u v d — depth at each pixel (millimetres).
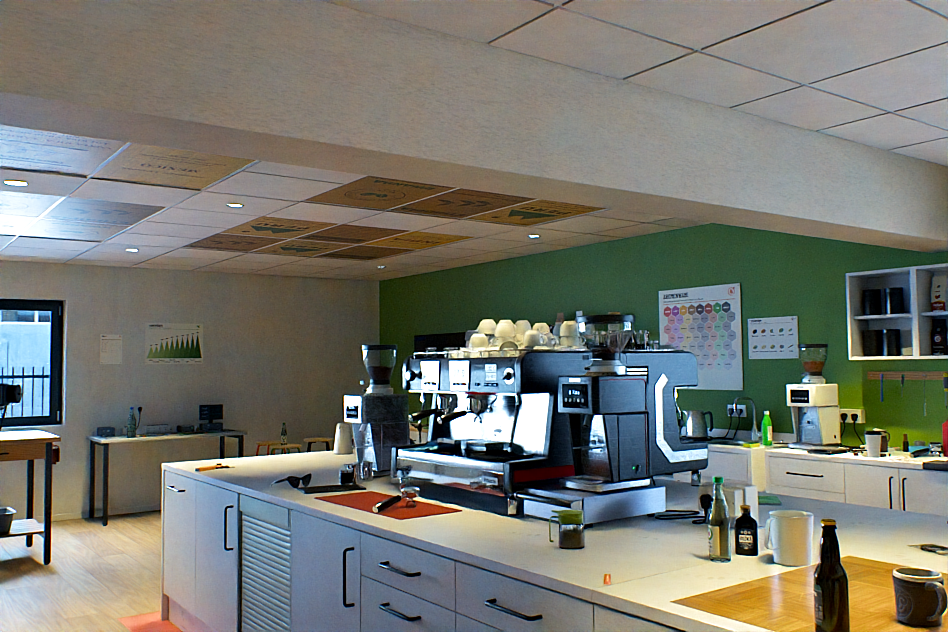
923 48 2904
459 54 2745
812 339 5759
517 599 2342
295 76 2400
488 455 3350
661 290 6847
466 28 2667
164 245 7276
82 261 8284
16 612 5151
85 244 7160
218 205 5514
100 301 8613
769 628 1774
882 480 4730
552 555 2481
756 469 5446
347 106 2493
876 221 4204
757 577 2200
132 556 6654
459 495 3648
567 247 7706
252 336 9535
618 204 3445
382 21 2580
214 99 2259
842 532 2764
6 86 1969
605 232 6852
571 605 2168
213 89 2259
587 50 2866
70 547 7020
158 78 2175
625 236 7079
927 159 4486
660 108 3304
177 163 4419
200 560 4444
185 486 4671
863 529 2809
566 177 2992
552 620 2224
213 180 4829
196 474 4510
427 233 6857
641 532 2803
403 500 3505
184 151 4177
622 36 2747
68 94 2047
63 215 5865
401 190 5166
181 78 2210
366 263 8711
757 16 2602
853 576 2193
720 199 3492
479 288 8840
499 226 6488
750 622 1816
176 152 4194
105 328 8628
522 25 2662
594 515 2889
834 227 4106
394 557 2873
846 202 4052
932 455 4908
